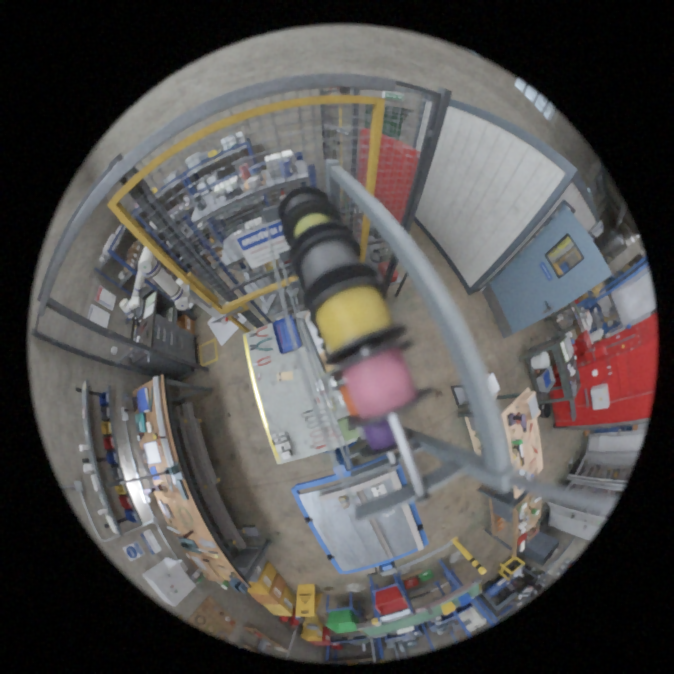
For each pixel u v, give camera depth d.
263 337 1.344
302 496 0.985
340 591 1.105
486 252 1.820
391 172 0.985
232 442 1.872
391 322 0.353
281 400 1.210
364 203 0.362
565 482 1.237
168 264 0.606
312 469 1.811
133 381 1.209
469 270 2.273
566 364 1.265
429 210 2.459
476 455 0.285
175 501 0.850
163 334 1.524
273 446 1.112
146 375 1.425
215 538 0.796
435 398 2.041
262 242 0.824
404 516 0.922
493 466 0.204
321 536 0.876
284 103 0.237
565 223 0.681
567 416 1.425
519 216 1.091
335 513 0.946
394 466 0.500
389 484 1.012
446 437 1.891
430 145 0.523
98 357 0.705
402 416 1.990
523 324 1.800
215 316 2.060
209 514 1.380
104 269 0.812
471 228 1.866
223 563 0.668
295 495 1.004
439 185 1.940
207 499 1.309
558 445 1.607
